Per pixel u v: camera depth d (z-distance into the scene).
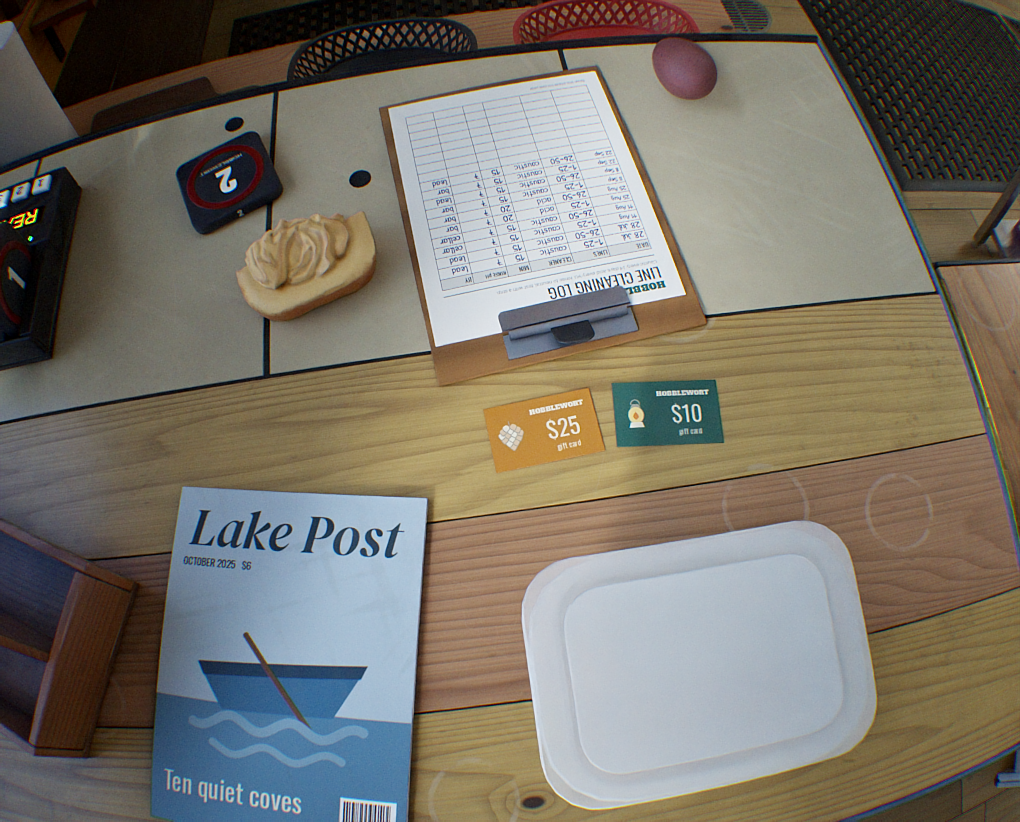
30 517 0.599
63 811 0.503
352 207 0.696
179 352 0.650
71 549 0.587
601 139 0.707
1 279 0.585
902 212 0.673
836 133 0.711
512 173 0.695
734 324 0.634
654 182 0.691
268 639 0.551
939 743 0.497
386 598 0.559
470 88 0.741
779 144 0.706
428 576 0.570
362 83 0.757
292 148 0.728
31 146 0.855
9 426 0.633
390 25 0.958
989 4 2.365
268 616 0.557
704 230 0.670
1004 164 1.987
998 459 0.577
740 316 0.637
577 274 0.652
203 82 0.972
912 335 0.624
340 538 0.577
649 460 0.595
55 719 0.471
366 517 0.582
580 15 0.974
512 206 0.681
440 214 0.681
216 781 0.511
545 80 0.739
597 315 0.628
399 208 0.693
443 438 0.609
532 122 0.718
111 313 0.670
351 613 0.556
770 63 0.750
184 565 0.574
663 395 0.613
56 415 0.634
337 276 0.631
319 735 0.524
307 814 0.502
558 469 0.596
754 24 2.204
